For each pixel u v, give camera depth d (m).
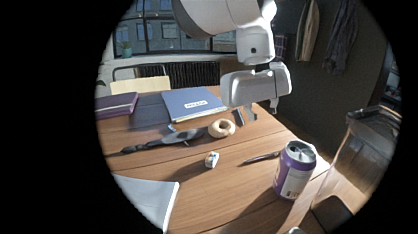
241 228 0.208
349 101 1.174
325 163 0.354
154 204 0.212
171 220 0.203
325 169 0.335
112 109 0.468
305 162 0.206
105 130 0.387
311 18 1.222
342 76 1.202
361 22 0.950
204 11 0.200
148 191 0.233
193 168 0.315
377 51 0.893
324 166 0.344
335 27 1.023
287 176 0.225
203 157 0.349
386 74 1.024
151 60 1.833
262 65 2.407
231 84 0.262
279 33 1.735
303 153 0.225
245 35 0.276
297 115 1.808
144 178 0.270
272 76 0.335
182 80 2.031
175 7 0.199
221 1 0.188
